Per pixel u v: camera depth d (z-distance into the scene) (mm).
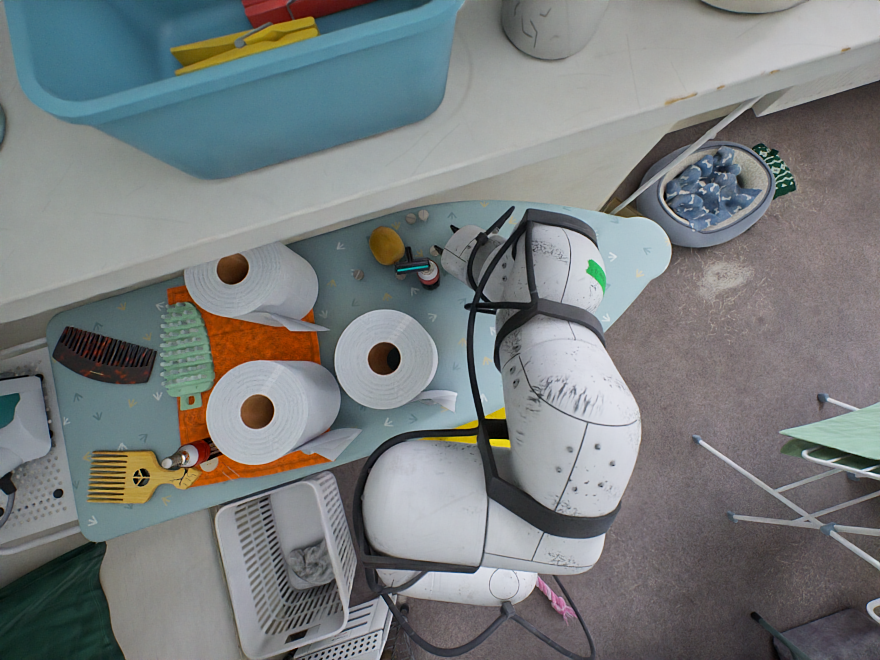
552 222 310
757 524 1288
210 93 119
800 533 1283
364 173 173
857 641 1145
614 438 179
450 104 178
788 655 1173
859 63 199
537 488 196
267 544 1222
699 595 1260
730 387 1347
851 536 1281
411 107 159
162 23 174
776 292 1390
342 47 114
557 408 183
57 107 111
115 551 804
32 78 112
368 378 395
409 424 500
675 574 1269
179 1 170
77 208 172
